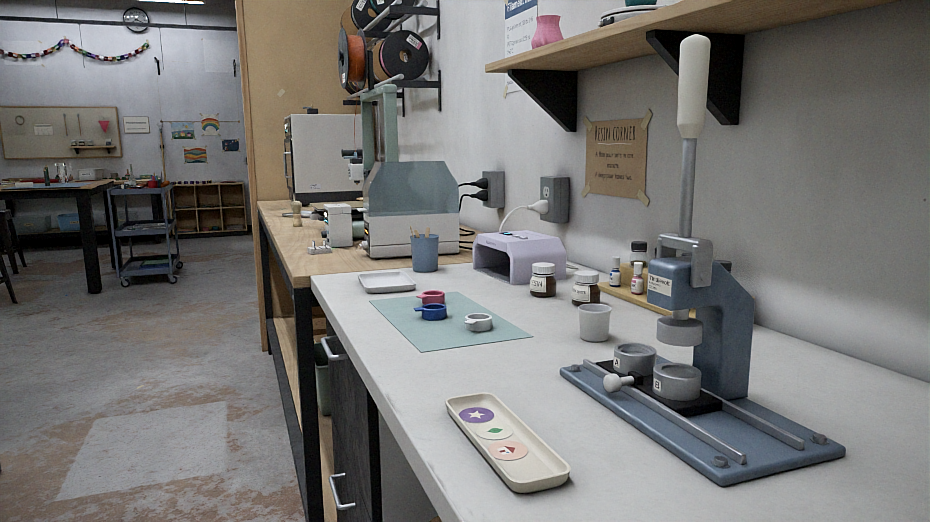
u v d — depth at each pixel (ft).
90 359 11.837
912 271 2.648
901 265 2.690
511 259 4.448
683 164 2.177
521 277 4.484
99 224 26.953
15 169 25.557
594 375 2.622
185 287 17.803
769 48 3.254
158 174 27.412
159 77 26.782
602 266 4.913
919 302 2.631
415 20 9.126
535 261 4.511
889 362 2.774
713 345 2.323
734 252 3.592
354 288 4.436
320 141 10.295
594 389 2.476
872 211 2.795
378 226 5.454
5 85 24.957
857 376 2.681
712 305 2.236
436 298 3.915
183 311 15.209
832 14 2.872
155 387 10.419
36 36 25.033
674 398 2.266
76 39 25.515
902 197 2.664
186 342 12.796
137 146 26.943
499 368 2.827
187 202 27.958
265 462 7.907
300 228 7.679
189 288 17.671
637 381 2.399
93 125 26.175
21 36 24.863
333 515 5.526
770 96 3.271
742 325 2.298
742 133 3.469
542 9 5.511
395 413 2.373
